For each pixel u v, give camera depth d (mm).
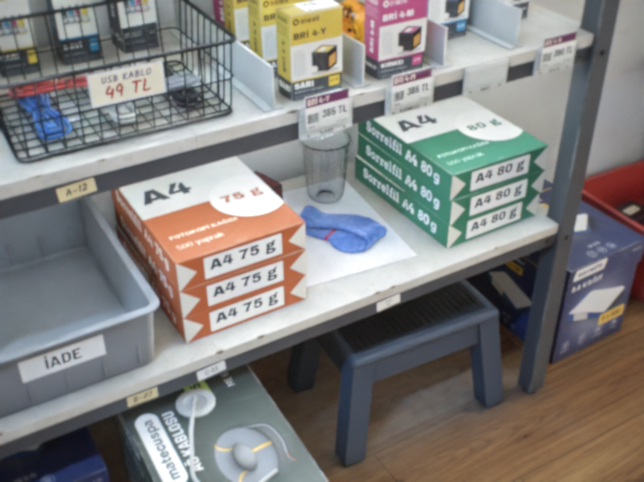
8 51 1153
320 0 1078
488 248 1441
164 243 1196
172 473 1150
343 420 1563
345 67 1161
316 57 1080
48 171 948
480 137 1464
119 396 1167
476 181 1391
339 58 1100
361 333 1542
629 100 2123
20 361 1075
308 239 1466
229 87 1139
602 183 2142
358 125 1585
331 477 1578
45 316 1287
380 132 1519
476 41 1277
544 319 1626
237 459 1171
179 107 1087
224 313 1248
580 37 1288
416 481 1569
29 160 959
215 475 1147
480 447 1637
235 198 1298
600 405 1729
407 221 1514
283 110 1077
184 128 1036
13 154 973
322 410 1723
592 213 1863
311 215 1497
